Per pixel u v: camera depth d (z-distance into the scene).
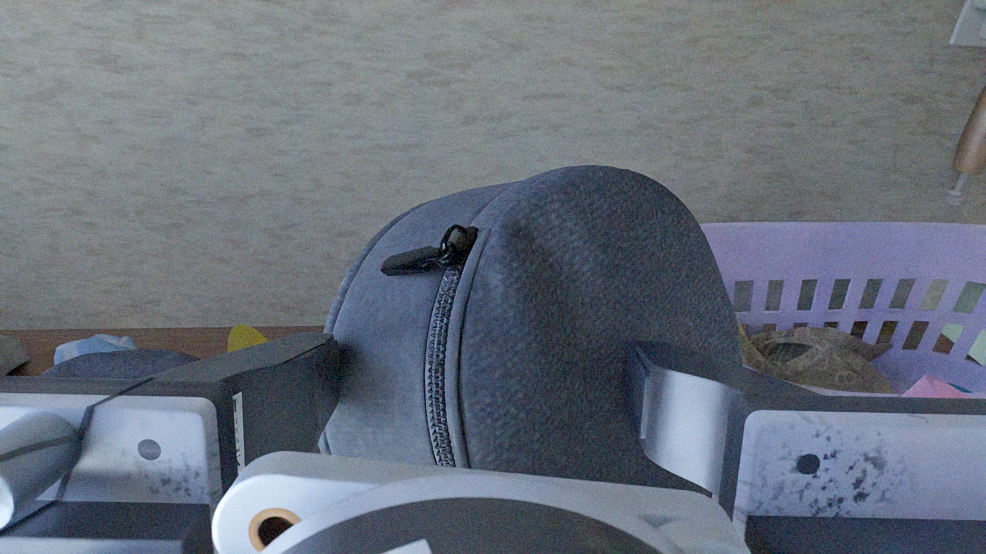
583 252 0.156
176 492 0.086
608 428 0.159
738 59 0.478
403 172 0.491
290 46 0.438
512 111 0.478
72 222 0.478
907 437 0.084
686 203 0.531
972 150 0.484
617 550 0.054
